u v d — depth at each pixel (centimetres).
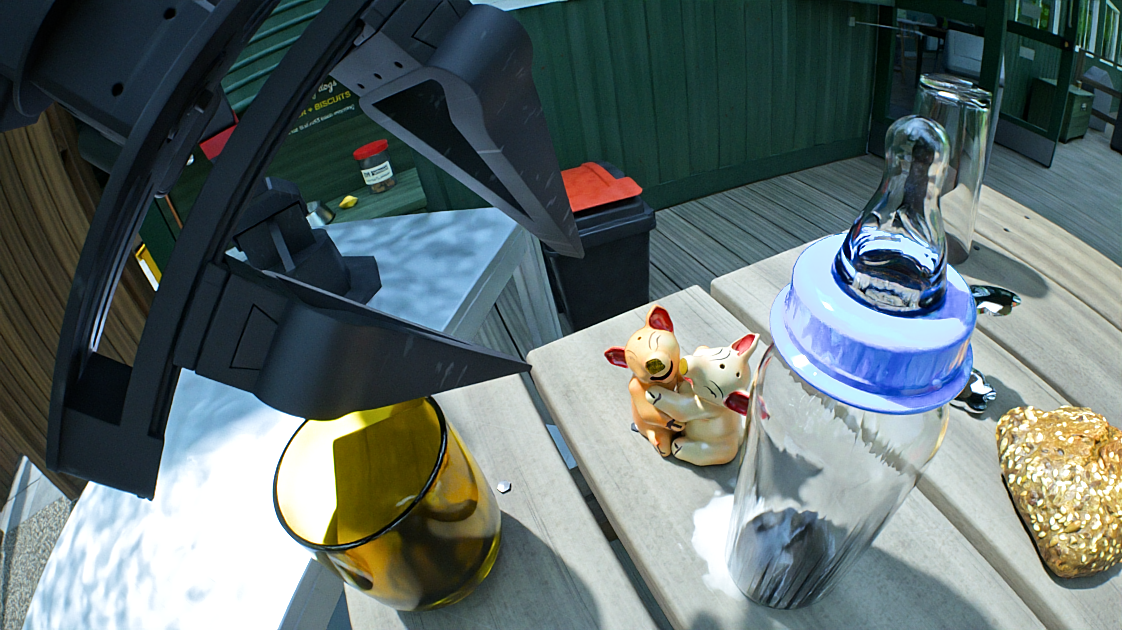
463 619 18.1
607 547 20.6
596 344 30.7
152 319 5.2
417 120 10.9
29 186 54.4
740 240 178.6
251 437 37.4
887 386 8.1
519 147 10.3
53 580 21.3
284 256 44.6
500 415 27.1
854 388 8.5
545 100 154.4
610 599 18.5
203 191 5.4
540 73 147.3
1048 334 26.2
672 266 169.3
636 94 167.2
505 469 24.2
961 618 14.9
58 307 78.0
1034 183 213.5
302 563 27.6
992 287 20.6
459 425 26.8
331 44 6.5
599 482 23.3
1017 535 16.8
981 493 19.0
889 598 16.5
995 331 27.4
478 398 28.3
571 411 26.7
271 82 5.7
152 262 169.6
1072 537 13.7
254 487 32.9
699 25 158.7
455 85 8.0
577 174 117.0
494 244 58.5
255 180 6.3
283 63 5.7
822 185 212.2
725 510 21.0
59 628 17.3
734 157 205.9
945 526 18.3
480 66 7.8
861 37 193.0
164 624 21.9
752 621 17.0
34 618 16.4
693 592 18.3
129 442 5.1
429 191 155.0
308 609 26.9
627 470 23.4
